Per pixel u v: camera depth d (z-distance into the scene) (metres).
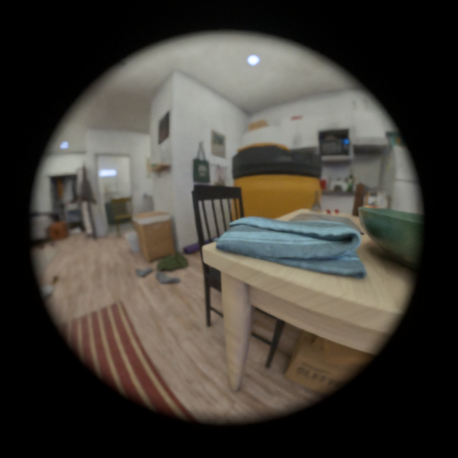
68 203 3.257
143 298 0.976
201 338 0.678
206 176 1.973
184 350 0.594
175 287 1.152
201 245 0.602
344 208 1.407
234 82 1.570
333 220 0.398
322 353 0.358
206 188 0.621
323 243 0.157
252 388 0.401
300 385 0.376
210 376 0.463
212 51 0.980
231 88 1.716
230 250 0.190
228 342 0.288
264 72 1.318
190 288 1.149
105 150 2.398
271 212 1.006
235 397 0.365
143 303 0.921
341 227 0.164
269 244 0.178
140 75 1.170
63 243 2.116
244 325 0.244
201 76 1.413
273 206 0.989
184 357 0.553
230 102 2.079
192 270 1.450
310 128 1.625
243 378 0.451
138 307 0.872
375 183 1.406
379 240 0.124
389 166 1.021
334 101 1.442
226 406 0.327
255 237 0.203
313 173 0.934
